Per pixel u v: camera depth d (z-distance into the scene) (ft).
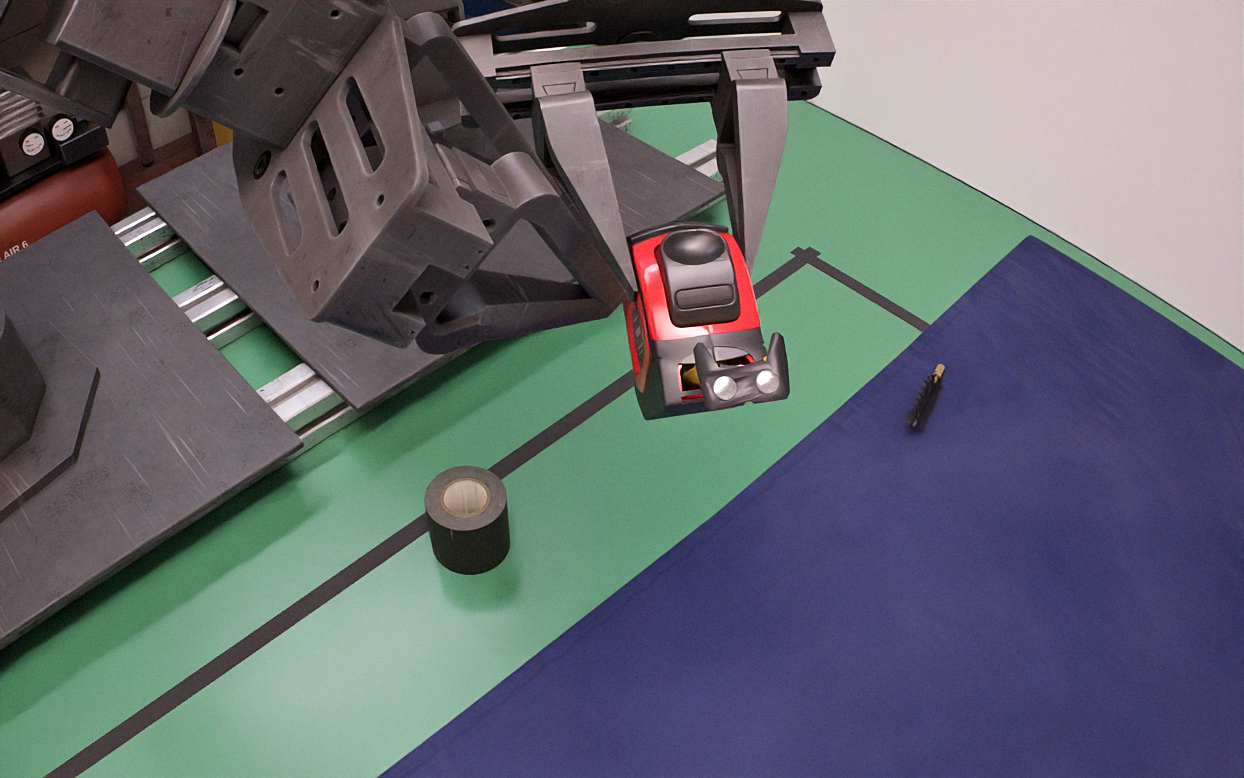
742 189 1.171
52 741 1.683
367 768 1.714
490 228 0.764
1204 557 2.058
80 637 1.858
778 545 2.093
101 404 2.120
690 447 2.284
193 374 2.194
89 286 2.415
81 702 1.753
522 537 2.097
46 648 1.830
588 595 2.001
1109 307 2.694
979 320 2.624
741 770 1.732
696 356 0.975
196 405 2.127
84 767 1.653
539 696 1.834
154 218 2.687
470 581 2.016
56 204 5.634
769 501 2.175
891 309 2.643
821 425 2.337
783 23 1.270
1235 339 2.589
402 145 0.650
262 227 0.769
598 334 2.539
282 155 0.783
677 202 2.694
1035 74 2.696
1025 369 2.493
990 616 1.964
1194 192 2.477
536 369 2.447
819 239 2.852
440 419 2.324
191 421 2.093
